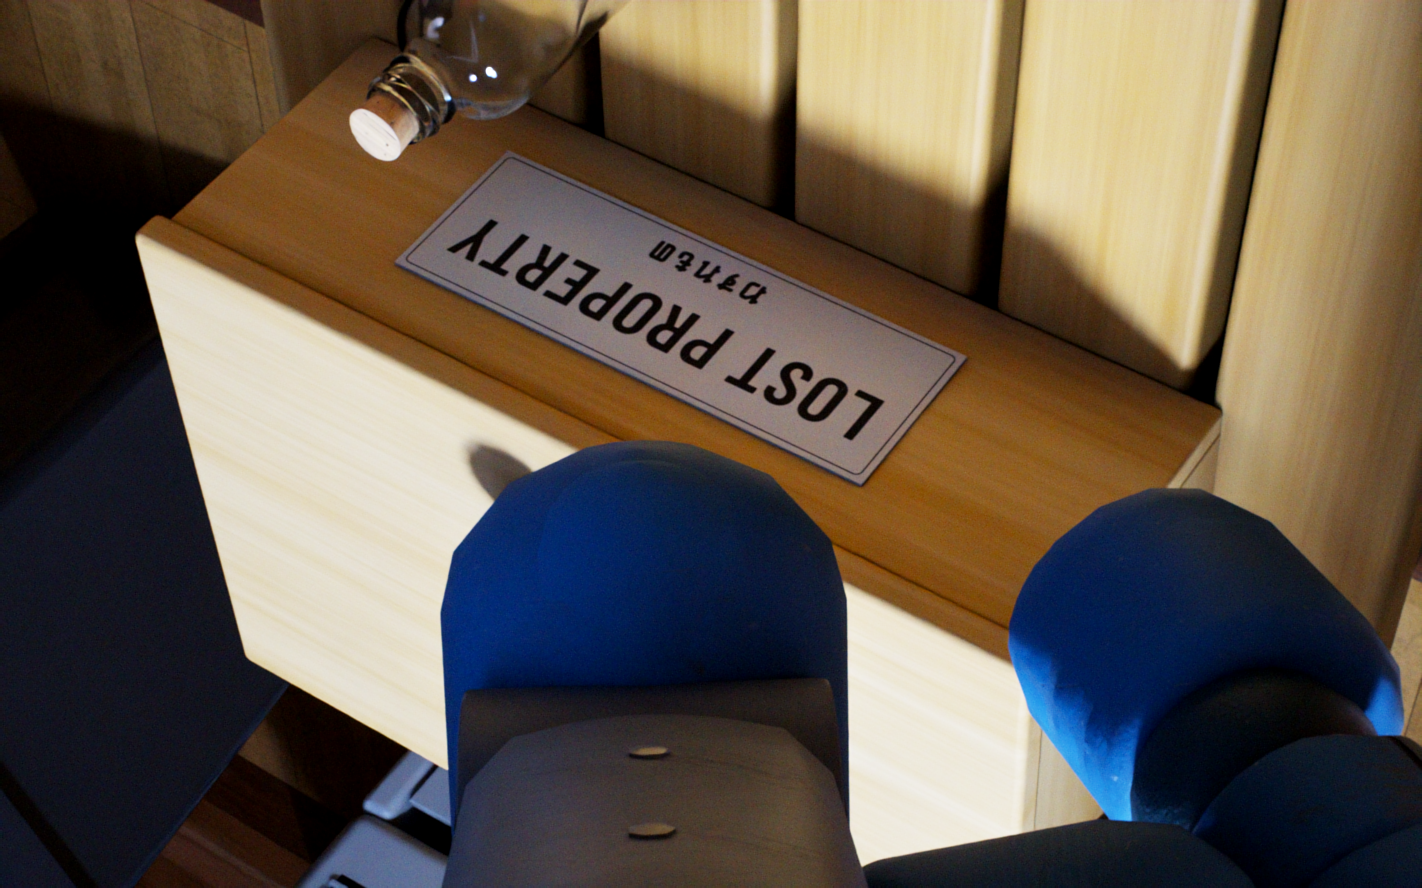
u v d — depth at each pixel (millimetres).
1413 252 678
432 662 874
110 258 1895
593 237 802
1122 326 755
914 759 750
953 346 771
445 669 177
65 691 1629
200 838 2632
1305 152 677
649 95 805
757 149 794
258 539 887
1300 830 195
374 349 774
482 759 159
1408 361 703
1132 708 214
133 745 1663
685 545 167
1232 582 217
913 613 709
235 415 842
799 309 781
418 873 1897
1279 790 199
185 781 1689
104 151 1903
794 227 802
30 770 1611
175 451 1689
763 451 750
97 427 1649
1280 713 207
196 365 835
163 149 1857
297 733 2348
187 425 864
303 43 887
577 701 163
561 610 167
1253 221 702
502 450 767
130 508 1665
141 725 1667
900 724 742
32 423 1654
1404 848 191
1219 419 752
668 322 780
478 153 827
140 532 1670
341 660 910
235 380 828
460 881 132
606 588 166
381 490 821
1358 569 764
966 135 741
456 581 174
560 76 823
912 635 712
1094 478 739
